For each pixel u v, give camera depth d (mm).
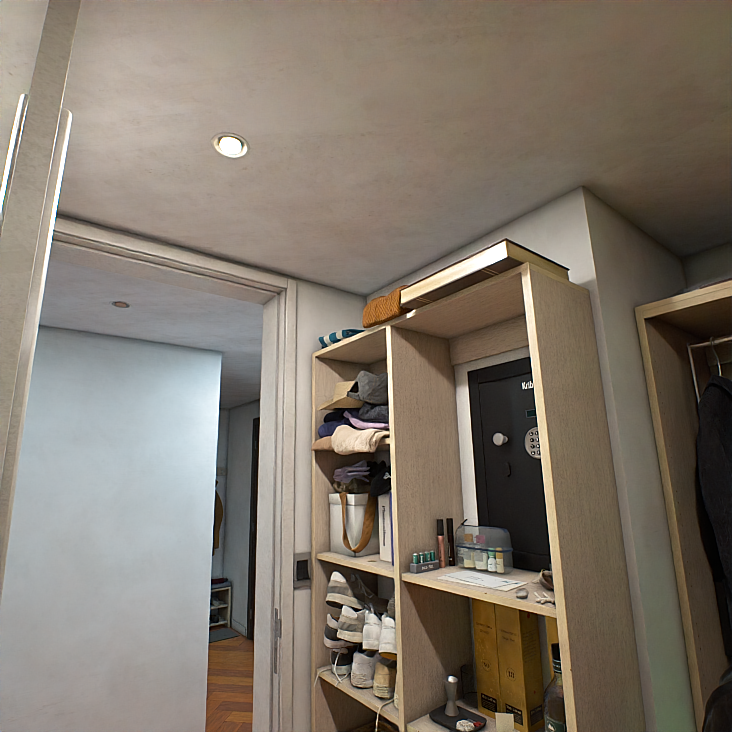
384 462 1726
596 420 1159
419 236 1616
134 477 2592
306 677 1622
